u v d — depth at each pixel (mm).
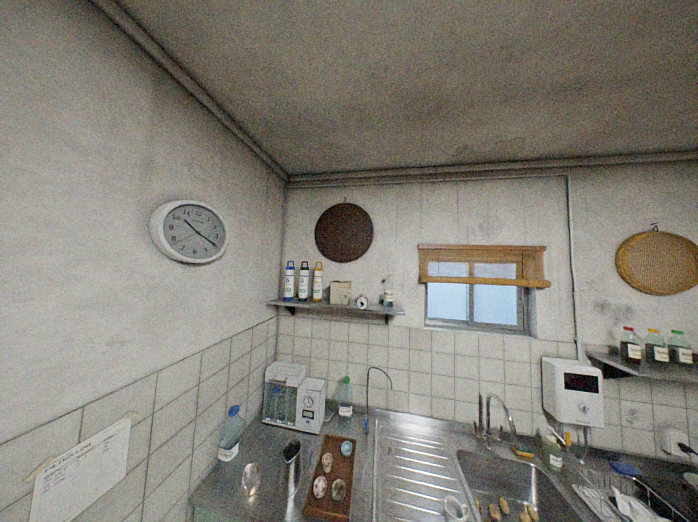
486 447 937
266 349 1169
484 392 1031
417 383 1097
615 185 1001
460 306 1198
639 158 966
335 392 1180
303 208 1332
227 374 869
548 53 545
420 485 771
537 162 1052
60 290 411
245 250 973
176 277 646
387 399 1120
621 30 488
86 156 442
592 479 815
